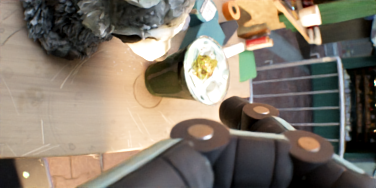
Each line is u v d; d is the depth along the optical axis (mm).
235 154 67
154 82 317
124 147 305
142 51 194
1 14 177
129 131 315
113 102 299
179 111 396
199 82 259
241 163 65
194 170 60
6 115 183
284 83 3432
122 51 315
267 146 67
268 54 2969
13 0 188
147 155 61
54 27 203
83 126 261
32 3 173
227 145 69
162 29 168
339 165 55
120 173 53
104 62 292
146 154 62
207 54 273
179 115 396
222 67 311
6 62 186
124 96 313
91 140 267
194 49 267
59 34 210
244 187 66
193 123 81
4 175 523
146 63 348
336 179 51
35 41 216
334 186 50
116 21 147
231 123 135
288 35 3927
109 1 143
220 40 442
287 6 600
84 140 259
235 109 135
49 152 220
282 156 63
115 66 305
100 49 288
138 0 116
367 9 845
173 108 386
